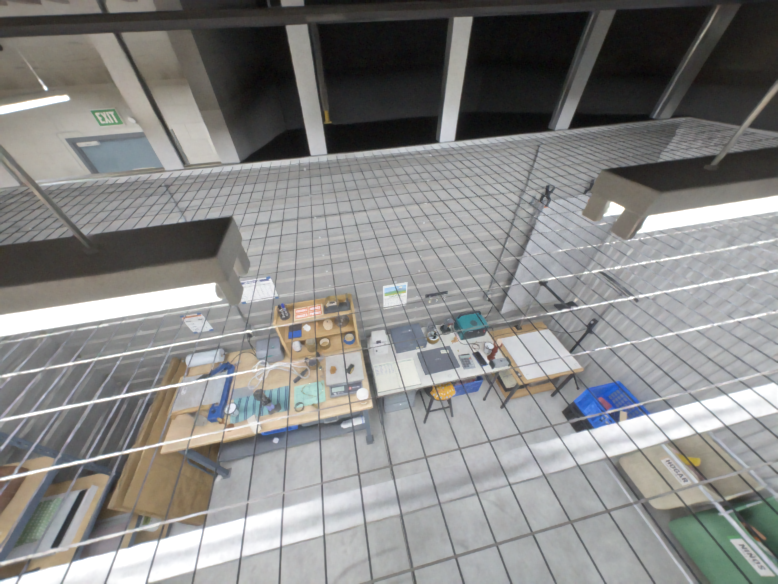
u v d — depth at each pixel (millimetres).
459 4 885
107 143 3560
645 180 417
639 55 2005
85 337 1961
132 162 3756
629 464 2085
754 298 1568
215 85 1266
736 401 415
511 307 2673
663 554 1953
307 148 4024
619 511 2137
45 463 1418
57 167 3583
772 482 1620
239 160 1439
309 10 827
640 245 2110
